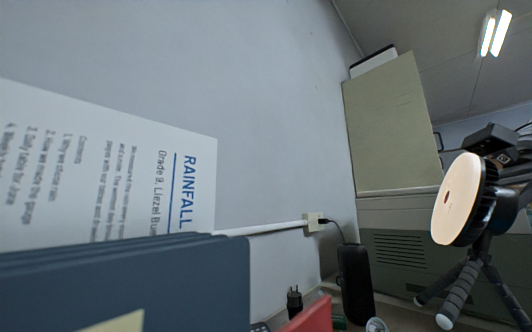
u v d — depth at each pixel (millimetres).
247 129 574
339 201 991
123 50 361
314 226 711
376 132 1159
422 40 2075
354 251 471
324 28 1328
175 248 99
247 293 127
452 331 411
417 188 571
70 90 296
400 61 1126
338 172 1051
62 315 68
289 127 754
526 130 378
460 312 483
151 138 181
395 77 1132
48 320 65
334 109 1185
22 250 108
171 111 409
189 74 459
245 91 598
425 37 2039
